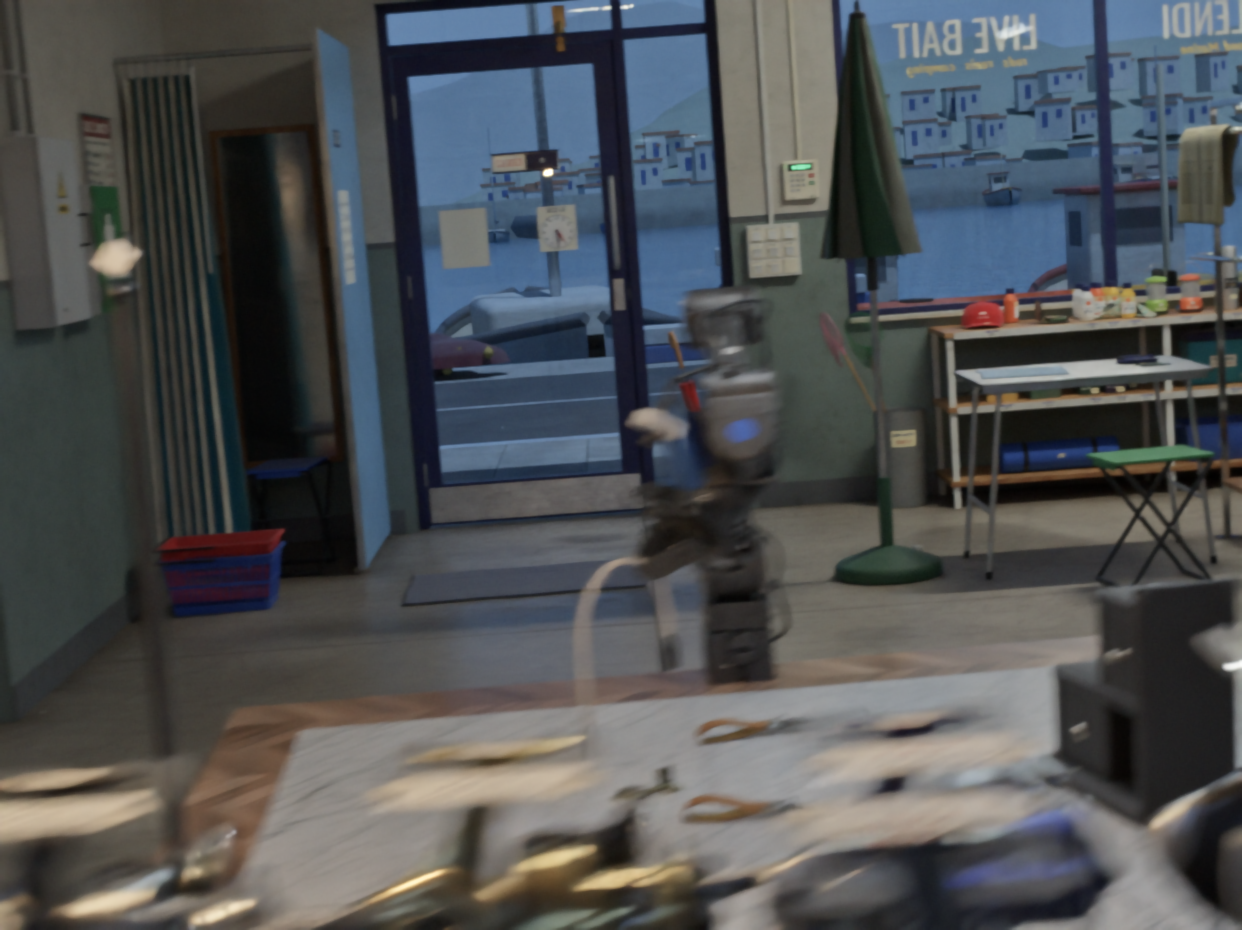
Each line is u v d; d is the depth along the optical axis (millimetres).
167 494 8230
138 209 8095
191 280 8110
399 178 9099
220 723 5922
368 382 8781
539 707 2601
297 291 9056
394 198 9109
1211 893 833
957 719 826
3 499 6168
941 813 721
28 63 6789
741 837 2007
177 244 8102
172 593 7614
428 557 8535
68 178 6688
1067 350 9134
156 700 1974
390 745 2456
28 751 5759
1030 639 6233
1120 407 9169
